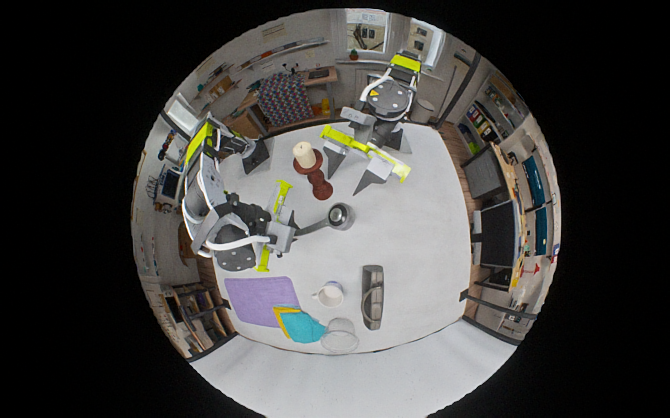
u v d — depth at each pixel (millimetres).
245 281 494
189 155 108
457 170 1394
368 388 181
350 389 183
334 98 1289
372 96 143
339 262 508
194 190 96
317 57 585
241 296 482
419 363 257
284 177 556
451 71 420
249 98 670
